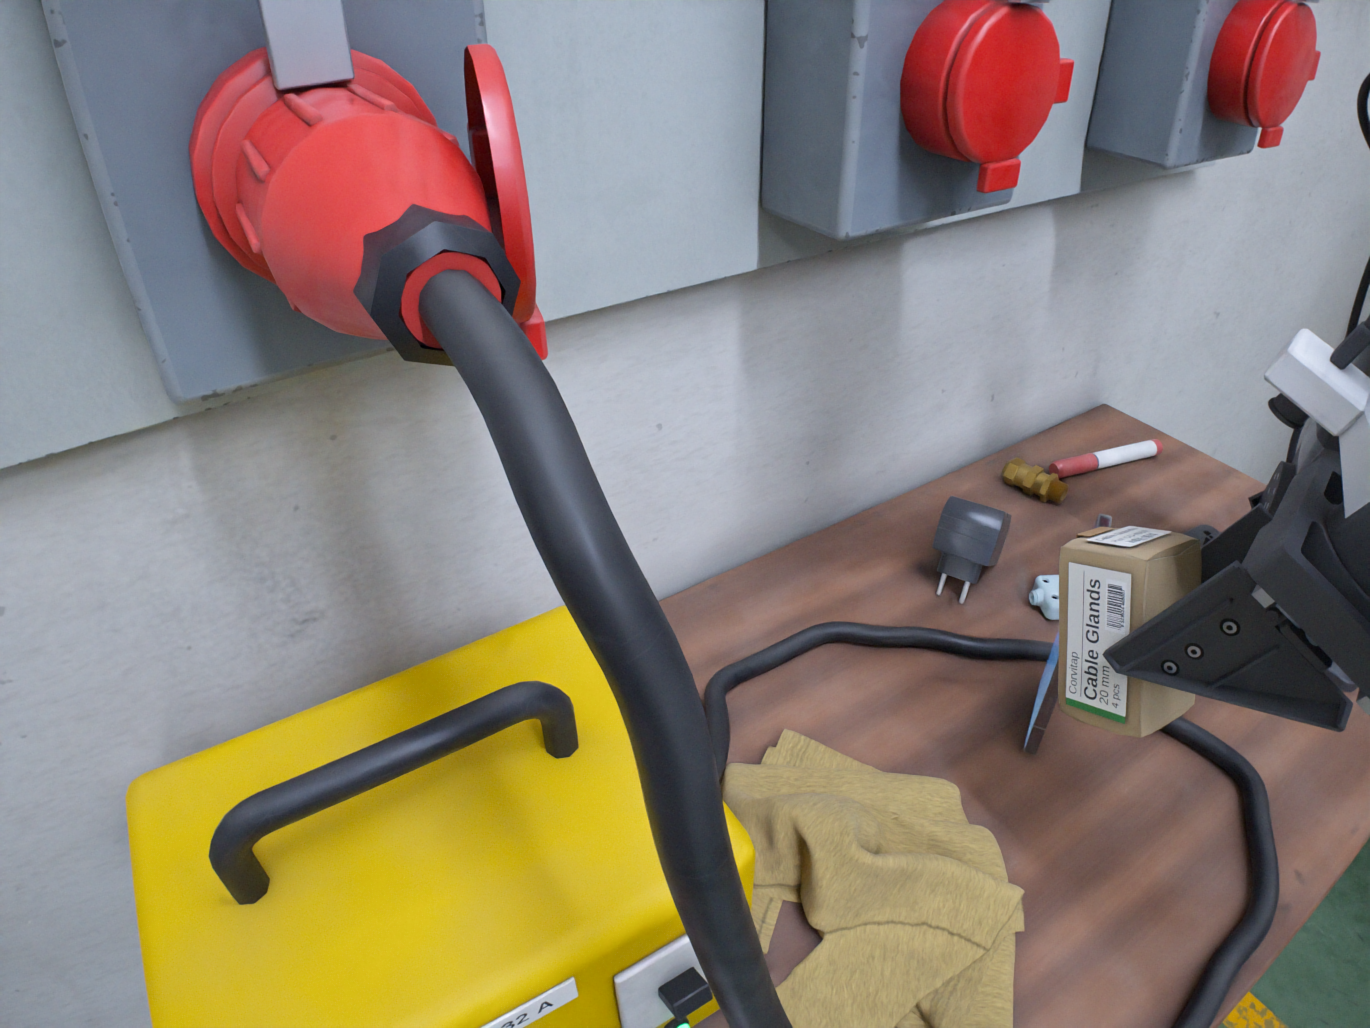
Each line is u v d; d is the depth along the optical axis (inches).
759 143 19.17
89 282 13.12
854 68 15.90
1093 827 18.84
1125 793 19.57
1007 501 30.00
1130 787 19.71
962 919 16.57
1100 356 34.50
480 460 20.17
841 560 27.38
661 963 12.45
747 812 17.90
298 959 11.11
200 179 9.83
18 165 11.74
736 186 19.40
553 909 11.87
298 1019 10.38
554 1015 11.79
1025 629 24.52
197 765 13.94
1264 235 38.48
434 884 12.19
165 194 10.60
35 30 11.03
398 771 12.14
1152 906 17.04
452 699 15.29
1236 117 22.86
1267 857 17.19
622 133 17.21
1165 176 30.94
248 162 8.54
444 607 21.73
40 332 13.02
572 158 16.88
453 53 11.79
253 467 17.14
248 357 12.25
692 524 25.48
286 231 7.53
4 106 11.26
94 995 21.24
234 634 18.70
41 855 18.34
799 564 27.24
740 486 25.85
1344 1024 40.16
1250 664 12.35
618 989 12.16
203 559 17.45
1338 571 11.39
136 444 15.57
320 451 17.81
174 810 13.13
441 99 12.02
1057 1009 15.35
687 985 12.76
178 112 10.23
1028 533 28.40
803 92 17.32
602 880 12.26
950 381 29.31
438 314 6.29
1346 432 11.14
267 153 8.28
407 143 7.68
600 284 18.66
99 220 12.78
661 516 24.56
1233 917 16.61
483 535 21.30
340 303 7.41
